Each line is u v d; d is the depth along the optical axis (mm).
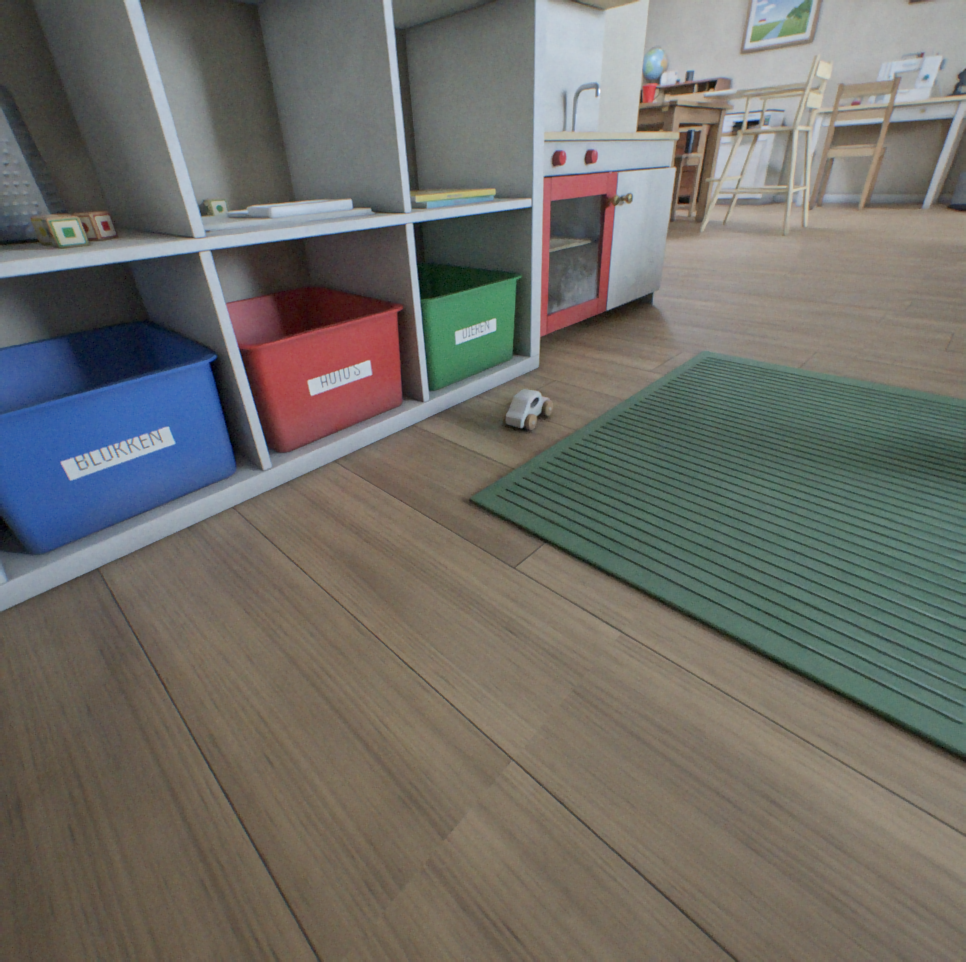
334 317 1121
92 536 701
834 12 4343
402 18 1063
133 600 640
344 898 368
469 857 386
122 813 424
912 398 1031
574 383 1200
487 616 592
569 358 1353
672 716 476
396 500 808
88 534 700
